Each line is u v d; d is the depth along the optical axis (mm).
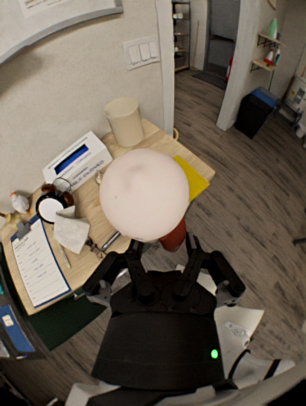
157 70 492
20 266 347
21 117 291
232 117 1583
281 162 1401
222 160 1511
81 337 771
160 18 285
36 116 327
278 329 499
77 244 368
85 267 352
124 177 73
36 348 180
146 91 549
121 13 226
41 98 301
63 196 395
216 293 90
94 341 757
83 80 353
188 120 1858
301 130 1435
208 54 2314
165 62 467
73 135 477
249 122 1456
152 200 70
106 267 118
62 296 308
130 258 131
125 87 473
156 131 554
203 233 1194
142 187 69
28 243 390
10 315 235
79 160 435
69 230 361
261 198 1248
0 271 349
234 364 108
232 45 1711
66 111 393
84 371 490
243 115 1463
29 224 425
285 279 792
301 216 1044
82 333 800
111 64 367
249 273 942
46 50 206
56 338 302
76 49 260
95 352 678
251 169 1415
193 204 1329
